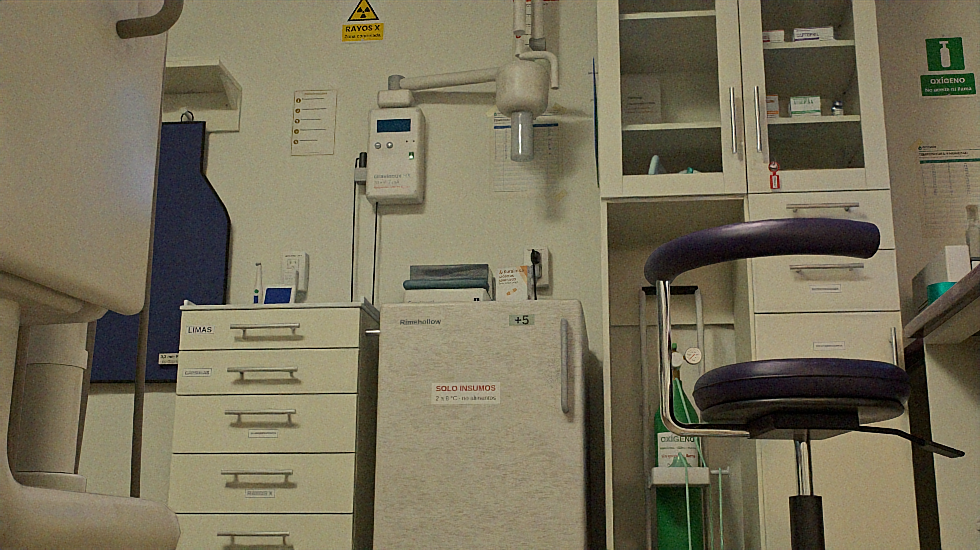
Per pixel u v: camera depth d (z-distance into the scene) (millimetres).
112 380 3247
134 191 606
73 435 742
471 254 3263
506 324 2653
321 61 3464
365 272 3286
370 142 3301
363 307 2763
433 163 3343
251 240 3350
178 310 3279
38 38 534
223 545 2644
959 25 3261
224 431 2710
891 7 3297
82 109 565
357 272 3289
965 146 3173
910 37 3269
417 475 2592
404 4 3479
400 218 3313
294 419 2697
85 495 613
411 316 2684
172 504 2681
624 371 3132
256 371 2700
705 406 1891
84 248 560
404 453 2607
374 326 2896
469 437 2599
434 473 2589
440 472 2588
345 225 3328
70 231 550
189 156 3387
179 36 3541
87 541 600
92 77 575
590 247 3227
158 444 3233
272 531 2604
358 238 3313
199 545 2651
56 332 744
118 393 3283
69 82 556
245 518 2654
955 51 3240
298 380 2719
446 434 2607
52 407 733
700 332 2999
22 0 524
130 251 599
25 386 739
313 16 3504
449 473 2585
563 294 3203
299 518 2639
